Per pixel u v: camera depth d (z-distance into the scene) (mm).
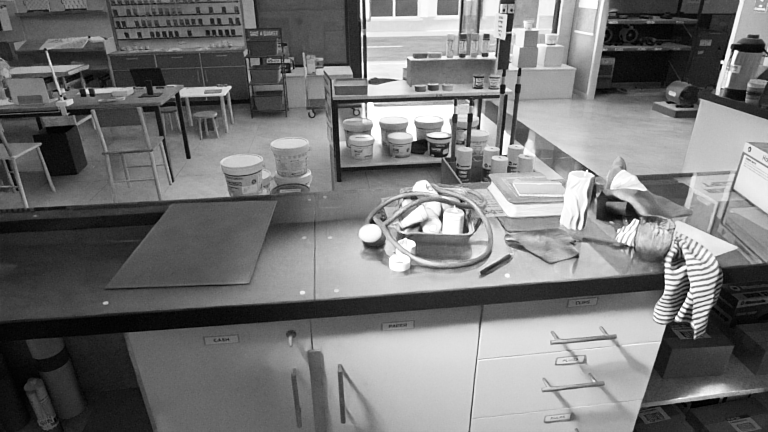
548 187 1461
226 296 1084
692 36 7644
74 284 1130
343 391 1154
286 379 1170
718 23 8105
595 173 4631
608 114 6686
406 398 1244
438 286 1114
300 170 3067
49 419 1429
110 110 3722
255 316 1055
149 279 1127
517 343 1209
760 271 1177
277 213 1473
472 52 4435
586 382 1300
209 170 4788
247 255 1224
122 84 7041
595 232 1346
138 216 1462
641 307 1208
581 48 7616
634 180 1469
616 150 5258
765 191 1423
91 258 1238
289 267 1193
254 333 1101
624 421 1390
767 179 1417
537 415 1333
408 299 1084
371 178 4553
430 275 1156
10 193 4309
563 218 1368
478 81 4306
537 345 1220
